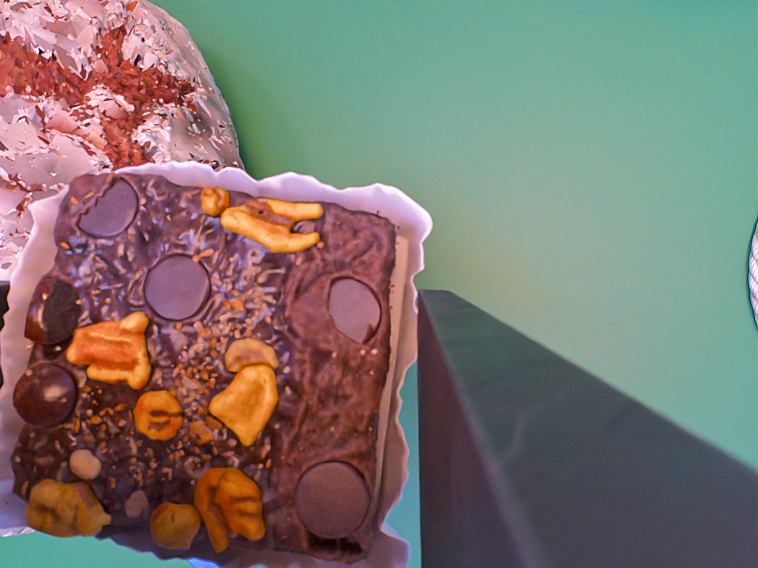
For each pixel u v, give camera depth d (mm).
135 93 170
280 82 240
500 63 224
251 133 241
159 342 97
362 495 91
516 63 223
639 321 209
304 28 240
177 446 94
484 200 222
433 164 226
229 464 94
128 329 94
